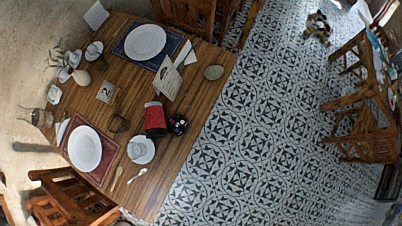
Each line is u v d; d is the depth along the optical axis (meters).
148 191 0.566
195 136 0.607
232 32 1.544
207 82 0.646
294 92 1.433
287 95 1.426
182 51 0.667
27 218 0.397
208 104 0.629
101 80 0.647
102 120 0.615
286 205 1.237
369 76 0.768
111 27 0.702
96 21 0.663
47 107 0.623
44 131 0.600
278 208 1.234
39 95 0.572
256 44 1.522
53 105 0.626
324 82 1.460
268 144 1.344
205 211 1.237
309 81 1.457
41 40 0.449
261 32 1.552
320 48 1.540
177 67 0.652
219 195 1.264
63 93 0.637
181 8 0.739
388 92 0.638
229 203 1.251
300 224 1.190
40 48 0.466
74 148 0.577
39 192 0.666
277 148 1.337
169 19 0.880
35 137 0.609
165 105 0.628
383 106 0.694
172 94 0.600
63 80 0.643
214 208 1.242
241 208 1.241
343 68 1.503
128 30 0.691
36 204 0.491
